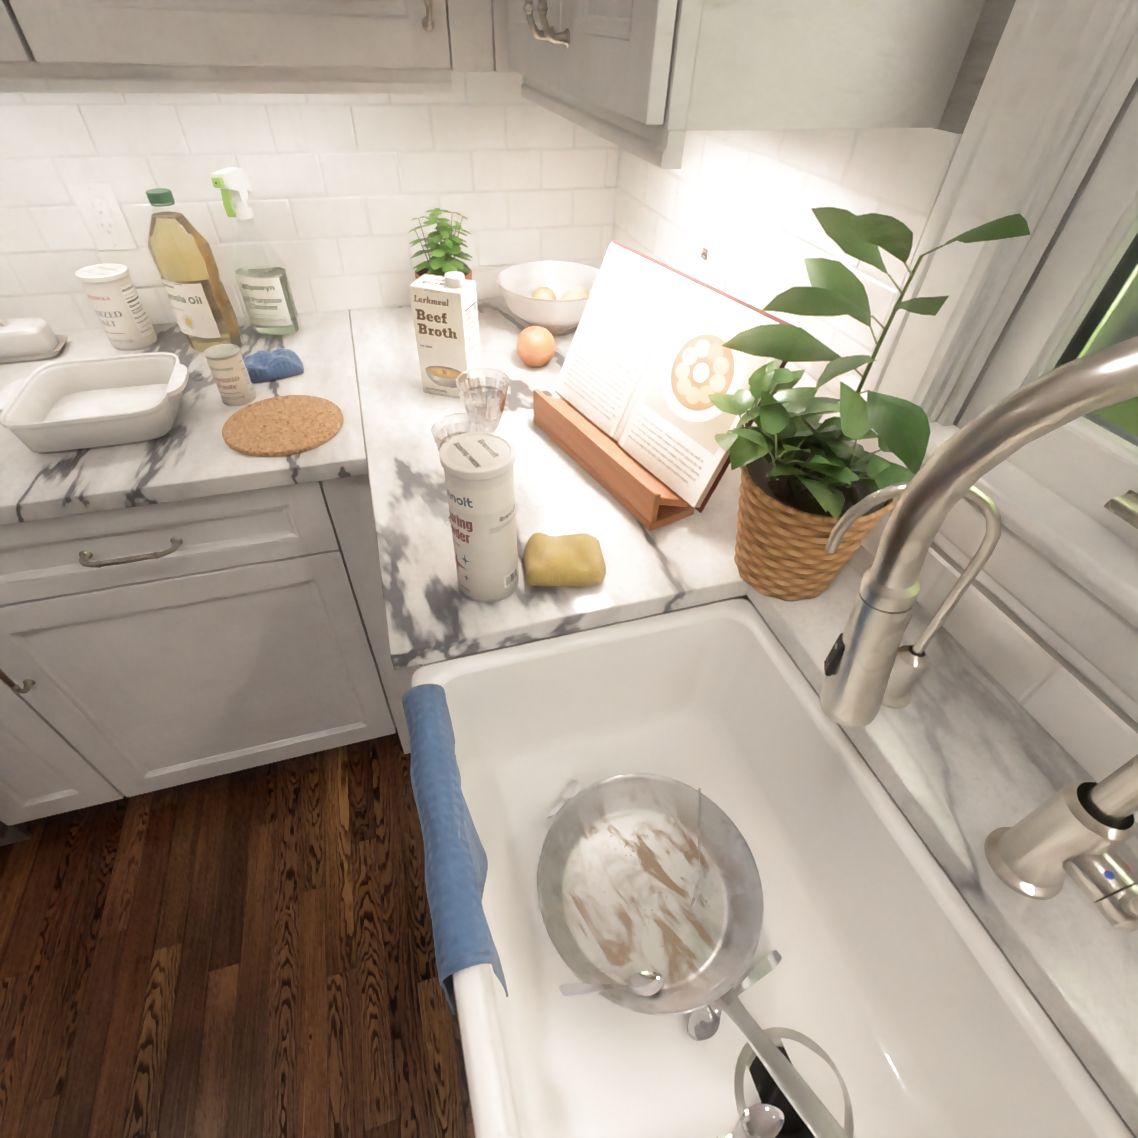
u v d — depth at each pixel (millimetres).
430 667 697
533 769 844
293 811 1456
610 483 886
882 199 696
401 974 1221
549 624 716
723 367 775
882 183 692
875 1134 581
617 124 651
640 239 1313
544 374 1180
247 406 1033
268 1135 1043
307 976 1213
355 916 1295
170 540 961
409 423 1029
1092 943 481
